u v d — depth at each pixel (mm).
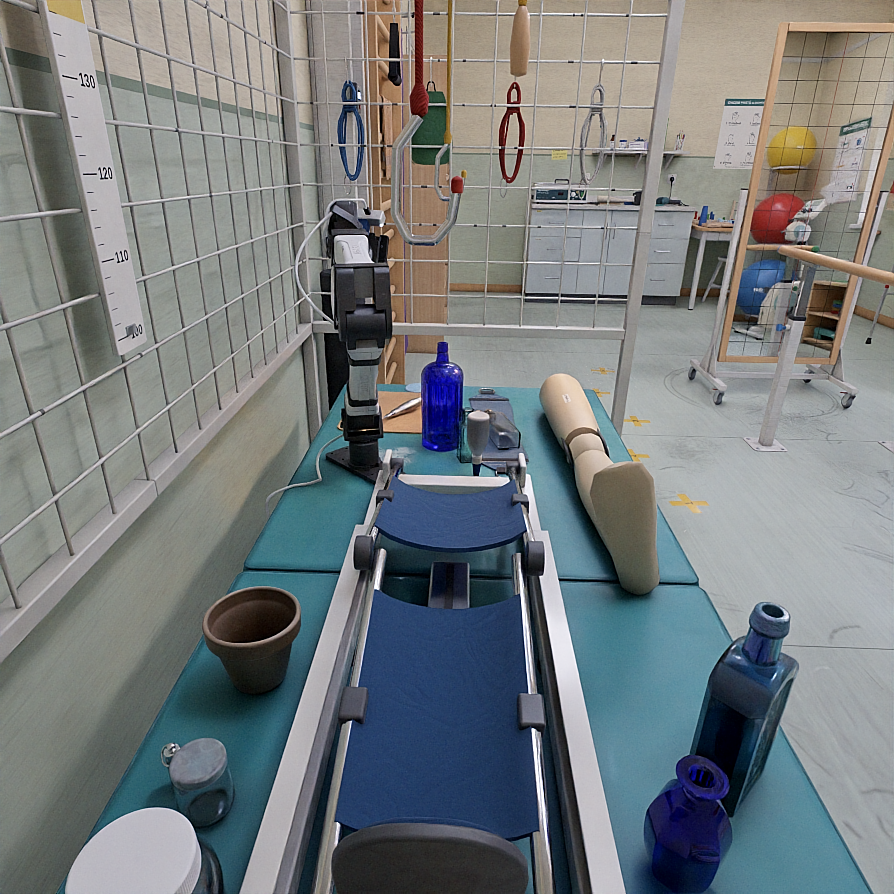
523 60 957
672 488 2594
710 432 3152
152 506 1012
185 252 1105
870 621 1846
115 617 912
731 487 2610
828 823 626
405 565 1014
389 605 734
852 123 3123
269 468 1627
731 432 3156
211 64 1192
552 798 644
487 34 5605
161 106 1004
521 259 6417
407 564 1017
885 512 2437
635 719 738
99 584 869
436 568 966
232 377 1347
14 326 641
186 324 1117
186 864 442
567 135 5922
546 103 5817
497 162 6043
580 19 5532
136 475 960
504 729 611
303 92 1851
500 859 345
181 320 1038
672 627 887
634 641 859
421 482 1194
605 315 5604
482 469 1339
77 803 832
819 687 1607
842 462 2850
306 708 636
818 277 3404
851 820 1279
